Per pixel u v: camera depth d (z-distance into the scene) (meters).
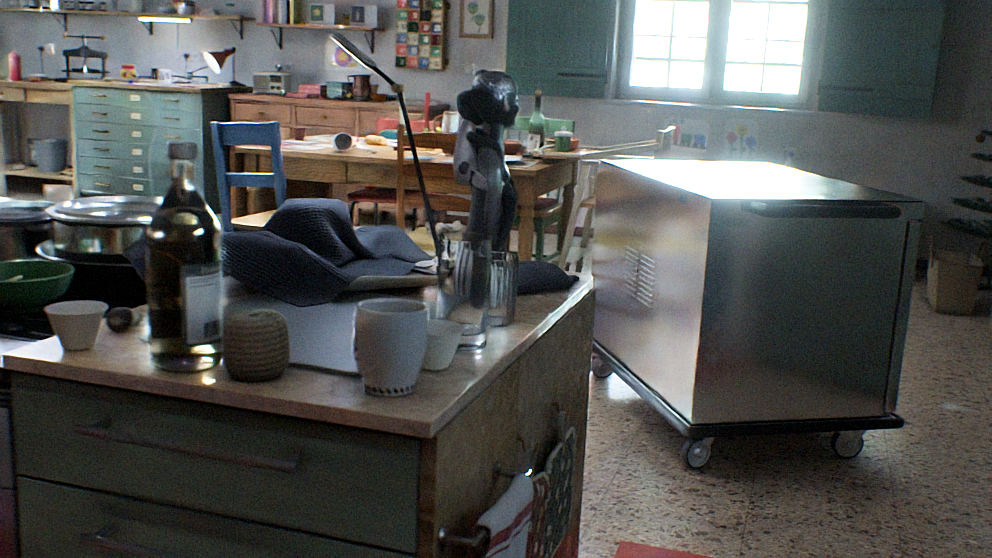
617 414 3.593
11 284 1.453
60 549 1.303
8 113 8.252
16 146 8.348
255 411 1.172
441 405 1.143
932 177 6.315
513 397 1.387
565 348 1.663
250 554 1.211
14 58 7.581
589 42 6.699
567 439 1.652
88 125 7.338
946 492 3.052
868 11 6.137
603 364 3.969
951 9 6.102
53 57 8.151
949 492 3.053
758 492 2.992
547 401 1.582
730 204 2.929
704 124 6.678
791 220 2.985
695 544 2.653
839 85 6.281
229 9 7.585
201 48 7.721
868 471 3.185
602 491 2.951
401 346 1.138
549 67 6.726
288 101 7.050
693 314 3.034
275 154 4.242
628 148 4.419
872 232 3.055
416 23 7.071
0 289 1.455
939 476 3.170
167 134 7.148
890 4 6.059
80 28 8.019
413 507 1.129
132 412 1.224
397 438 1.118
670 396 3.207
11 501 1.311
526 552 1.418
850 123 6.401
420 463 1.118
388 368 1.143
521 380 1.418
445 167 4.101
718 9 6.679
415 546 1.140
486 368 1.283
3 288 1.454
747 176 3.501
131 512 1.255
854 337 3.122
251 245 1.589
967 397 3.955
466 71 7.094
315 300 1.547
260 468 1.183
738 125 6.613
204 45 7.709
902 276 3.118
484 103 1.530
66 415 1.257
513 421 1.401
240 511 1.203
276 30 7.500
